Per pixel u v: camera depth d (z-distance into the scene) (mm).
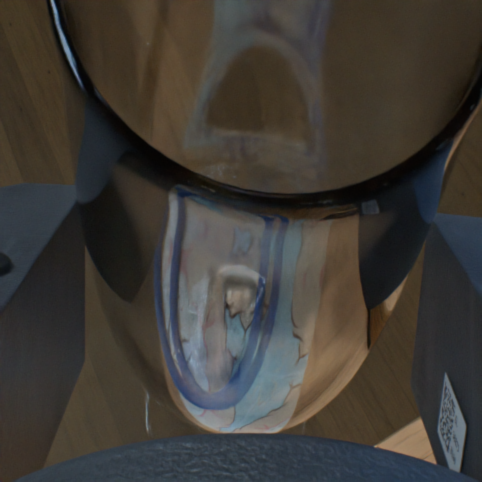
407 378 1519
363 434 1463
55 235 112
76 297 128
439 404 118
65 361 122
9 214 116
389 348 1554
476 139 1832
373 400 1498
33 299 101
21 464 99
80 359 134
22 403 98
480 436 97
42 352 107
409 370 1528
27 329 99
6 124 1908
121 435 1478
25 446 100
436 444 118
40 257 104
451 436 109
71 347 126
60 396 120
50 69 2003
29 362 100
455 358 111
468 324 105
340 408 1492
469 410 103
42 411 109
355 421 1477
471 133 1842
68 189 129
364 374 1527
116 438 1475
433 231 127
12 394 93
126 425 1488
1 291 92
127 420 1494
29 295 99
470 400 103
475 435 100
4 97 1957
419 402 131
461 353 108
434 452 119
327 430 1470
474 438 100
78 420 1497
